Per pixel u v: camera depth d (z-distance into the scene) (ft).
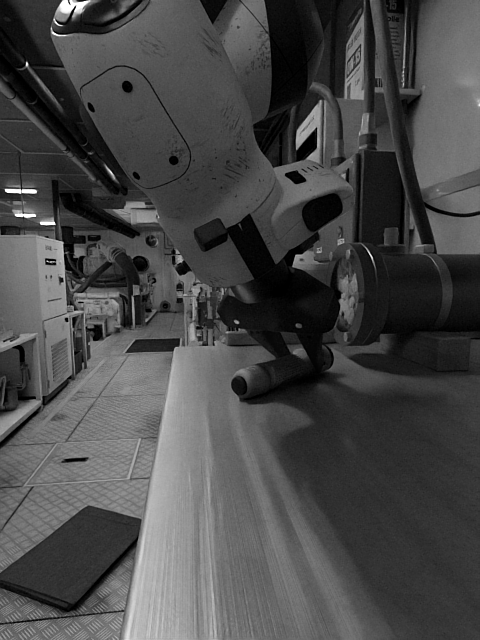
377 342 2.116
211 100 0.688
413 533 0.571
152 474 0.747
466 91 2.986
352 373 1.473
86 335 15.213
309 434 0.922
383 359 1.705
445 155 3.245
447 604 0.449
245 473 0.745
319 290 1.088
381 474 0.738
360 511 0.624
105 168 12.317
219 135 0.720
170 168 0.733
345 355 1.792
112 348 17.906
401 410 1.077
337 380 1.379
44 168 13.660
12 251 9.625
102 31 0.604
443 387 1.288
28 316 9.854
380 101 3.675
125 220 27.214
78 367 13.503
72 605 3.954
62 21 0.635
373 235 2.366
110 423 8.952
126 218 26.227
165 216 0.863
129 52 0.613
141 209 21.964
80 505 5.792
